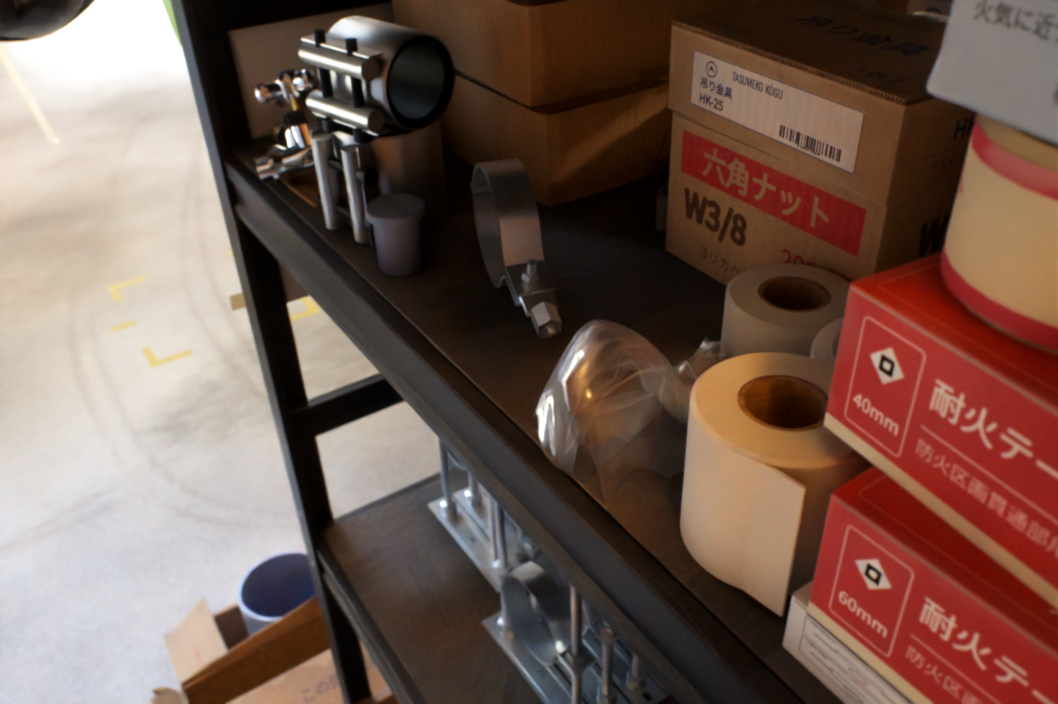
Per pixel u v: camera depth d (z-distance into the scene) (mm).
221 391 2891
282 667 1559
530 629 904
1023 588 268
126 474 2575
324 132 648
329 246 662
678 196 605
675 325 556
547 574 848
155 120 5002
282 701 1390
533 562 907
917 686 301
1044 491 254
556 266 622
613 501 431
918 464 295
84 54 6127
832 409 327
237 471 2571
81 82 5615
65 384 2950
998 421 261
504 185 553
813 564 370
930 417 285
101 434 2729
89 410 2830
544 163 680
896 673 308
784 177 517
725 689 362
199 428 2738
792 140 499
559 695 899
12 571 2284
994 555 277
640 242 647
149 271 3566
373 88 597
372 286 610
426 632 970
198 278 3507
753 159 534
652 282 600
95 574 2267
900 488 305
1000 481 267
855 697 332
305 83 694
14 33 642
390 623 982
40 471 2598
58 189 4260
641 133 713
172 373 2982
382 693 1319
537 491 456
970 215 272
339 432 2701
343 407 1042
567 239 655
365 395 1052
